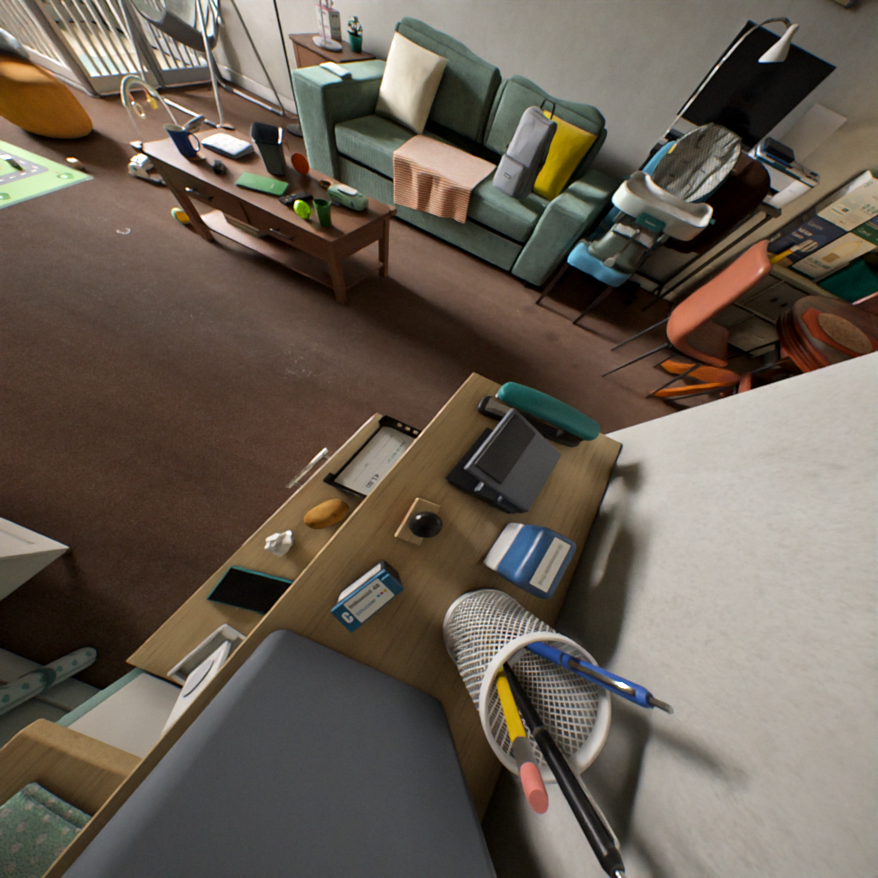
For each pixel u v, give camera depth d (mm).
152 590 963
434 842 110
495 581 253
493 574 255
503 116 1711
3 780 276
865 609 121
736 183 1434
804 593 139
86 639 881
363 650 212
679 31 1397
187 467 1138
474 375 346
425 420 1473
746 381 1482
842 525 144
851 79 1331
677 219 1236
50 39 1690
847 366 195
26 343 1193
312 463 652
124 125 1879
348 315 1645
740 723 128
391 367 1562
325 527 517
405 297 1810
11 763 281
